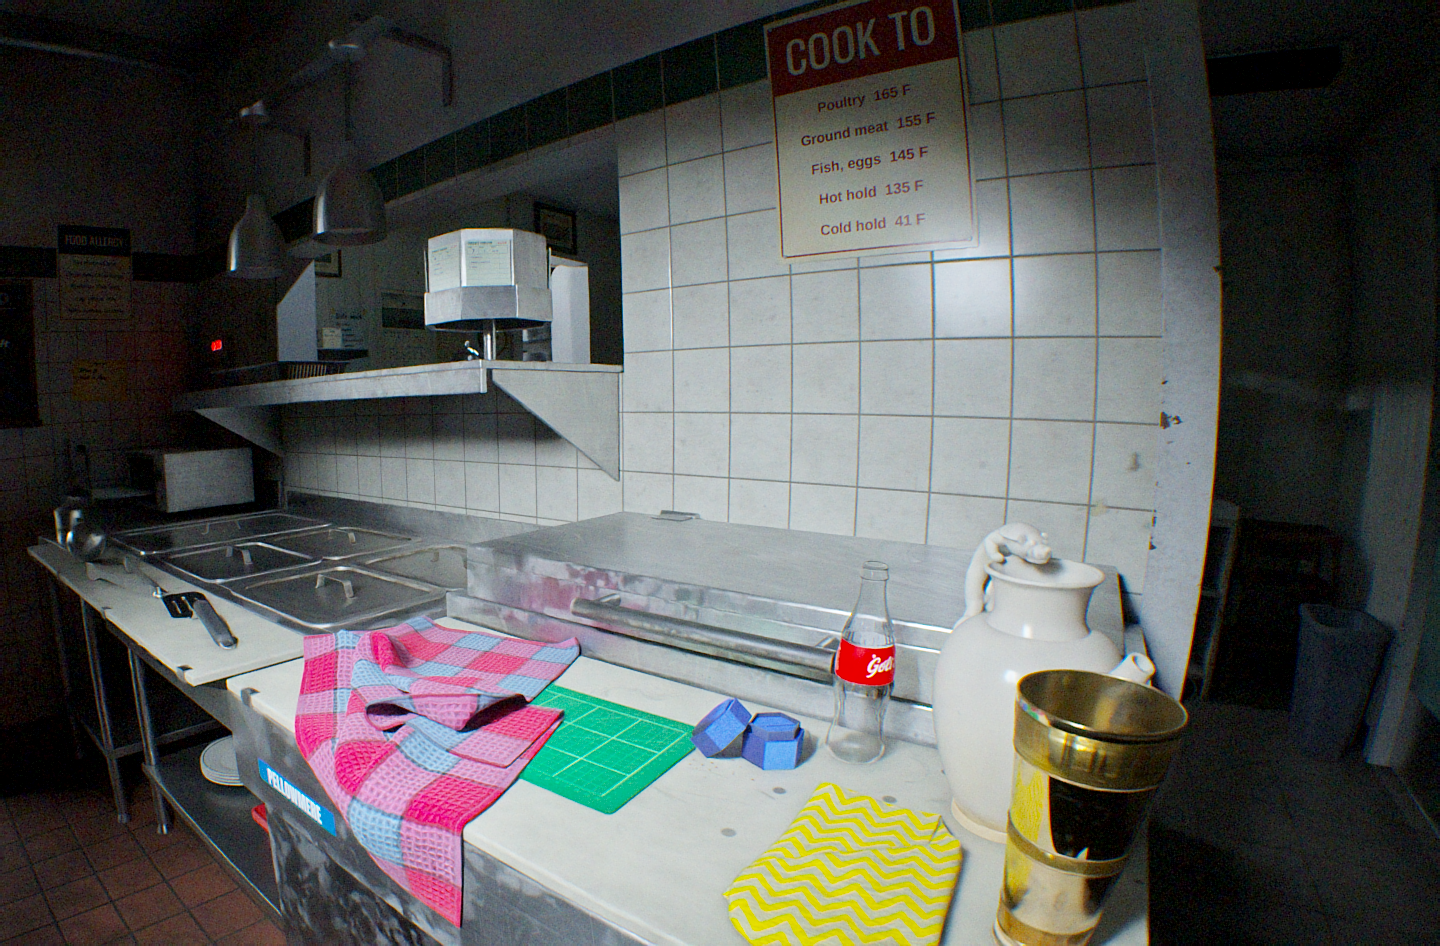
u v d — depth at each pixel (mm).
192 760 1917
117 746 1942
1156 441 685
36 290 2188
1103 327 714
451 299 1125
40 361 2227
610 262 4401
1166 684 686
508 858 472
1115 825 267
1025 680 336
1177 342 644
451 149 1511
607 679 780
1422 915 911
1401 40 1107
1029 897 302
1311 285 2083
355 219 1379
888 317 918
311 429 2078
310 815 689
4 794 2053
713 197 1087
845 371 976
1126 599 727
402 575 1278
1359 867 1128
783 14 940
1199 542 650
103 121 2257
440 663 839
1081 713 332
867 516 979
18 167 2081
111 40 2221
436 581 1228
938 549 853
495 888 487
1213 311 609
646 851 462
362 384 1243
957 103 791
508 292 1106
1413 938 869
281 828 823
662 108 1125
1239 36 1382
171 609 1067
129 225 2385
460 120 1478
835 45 893
